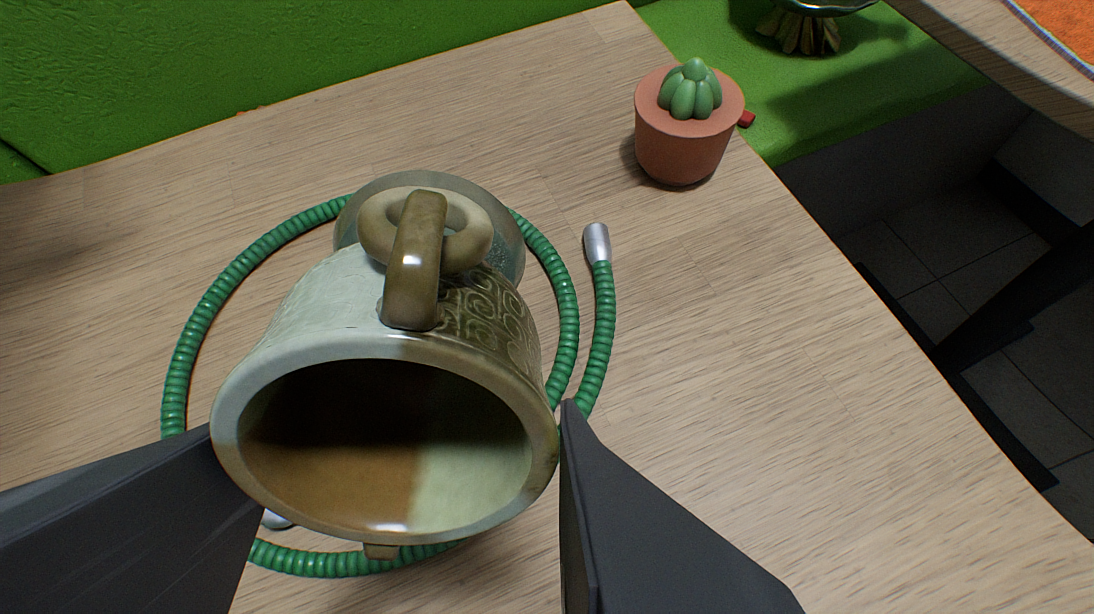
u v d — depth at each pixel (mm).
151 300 383
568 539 93
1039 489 966
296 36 792
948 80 877
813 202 1078
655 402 334
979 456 311
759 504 304
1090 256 736
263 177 435
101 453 330
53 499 79
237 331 368
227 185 432
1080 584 281
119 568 84
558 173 426
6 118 726
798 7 805
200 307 364
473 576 291
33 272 398
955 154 1188
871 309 360
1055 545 288
